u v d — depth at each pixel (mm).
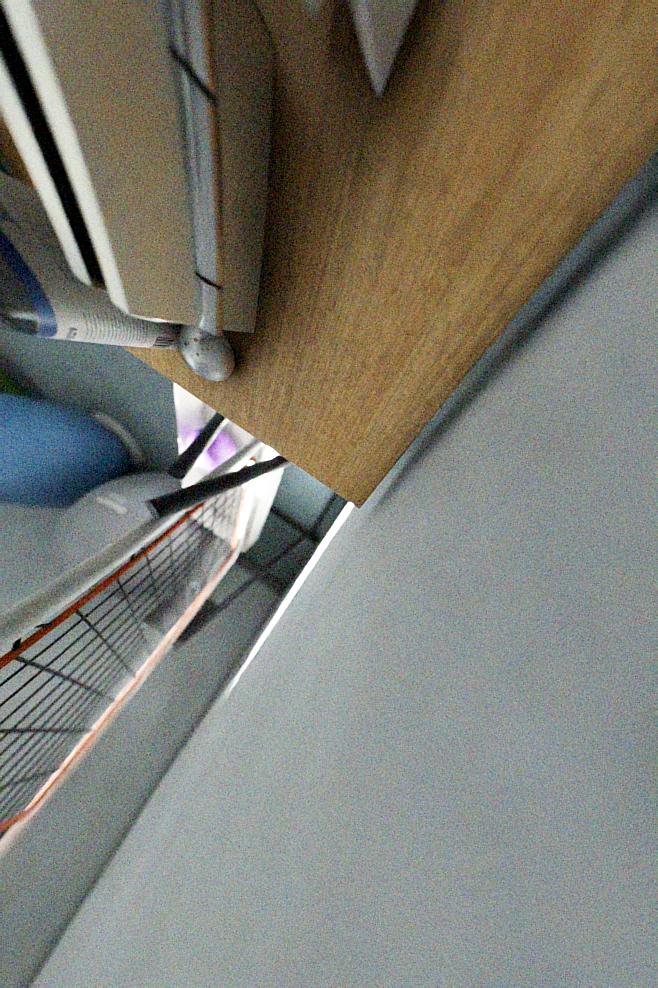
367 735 58
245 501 780
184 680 1403
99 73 100
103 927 277
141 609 1531
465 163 125
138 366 1300
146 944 132
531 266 130
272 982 54
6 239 136
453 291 142
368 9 102
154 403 1410
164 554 1139
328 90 134
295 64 136
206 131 118
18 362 1712
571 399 69
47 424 1348
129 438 1696
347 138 136
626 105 111
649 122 111
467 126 122
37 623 264
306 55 133
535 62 114
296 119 141
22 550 1545
